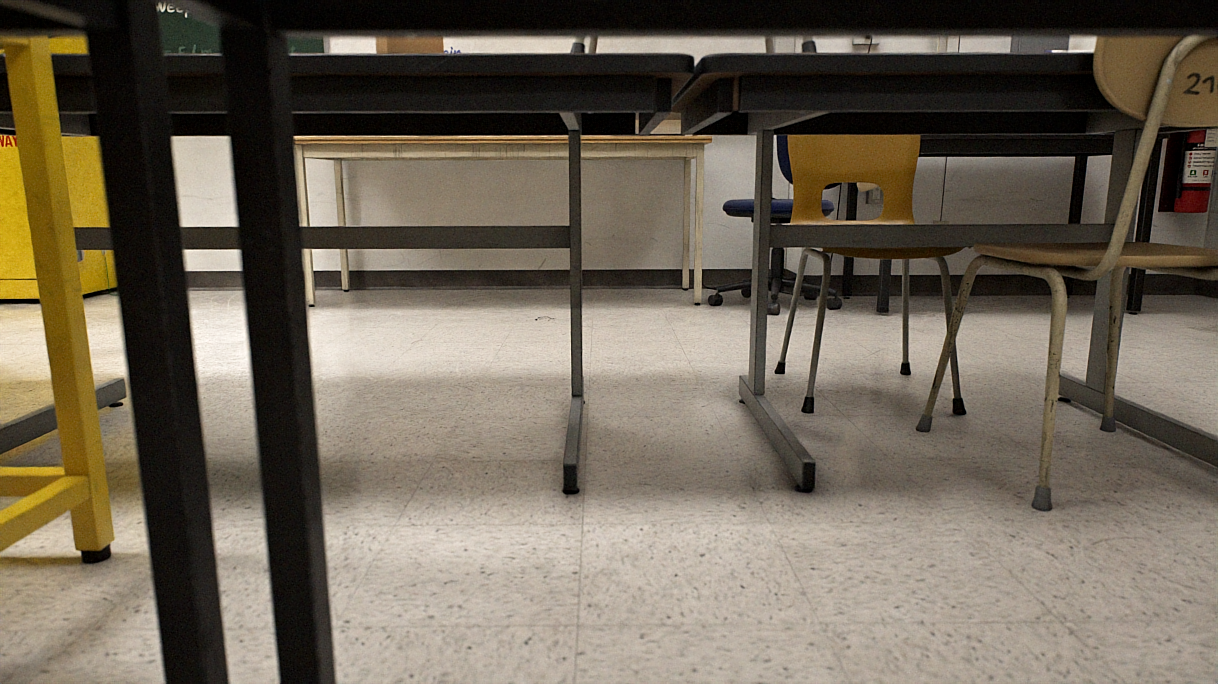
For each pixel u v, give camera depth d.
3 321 3.249
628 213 4.117
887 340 2.810
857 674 0.906
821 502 1.392
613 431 1.792
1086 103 1.281
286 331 0.640
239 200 0.620
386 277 4.166
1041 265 1.402
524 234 1.797
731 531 1.277
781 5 0.602
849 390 2.138
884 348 2.676
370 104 1.271
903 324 2.258
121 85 0.597
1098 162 3.796
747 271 4.180
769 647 0.959
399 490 1.451
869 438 1.738
